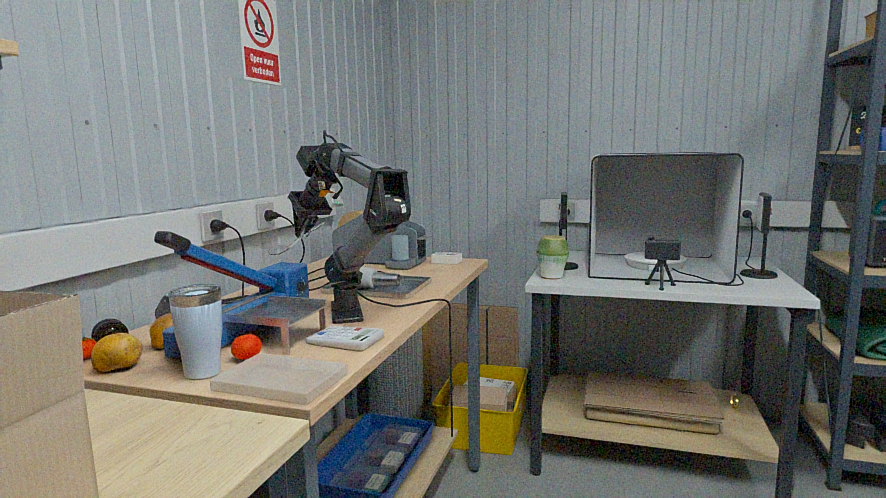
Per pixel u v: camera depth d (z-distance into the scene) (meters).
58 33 1.199
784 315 2.535
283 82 2.015
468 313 2.125
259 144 1.881
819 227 2.349
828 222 2.390
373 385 2.519
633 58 2.541
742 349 2.607
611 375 2.540
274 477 0.763
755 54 2.397
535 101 2.698
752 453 2.038
